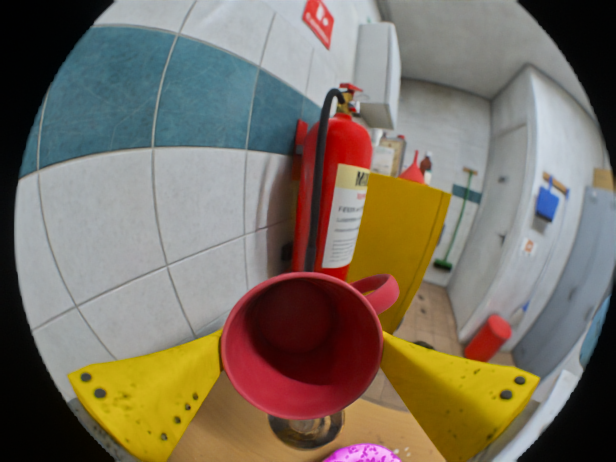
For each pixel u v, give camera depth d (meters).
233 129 0.215
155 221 0.153
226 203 0.250
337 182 0.289
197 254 0.223
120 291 0.114
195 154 0.178
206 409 0.124
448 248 1.832
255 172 0.285
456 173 1.579
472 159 1.427
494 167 1.180
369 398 0.741
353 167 0.283
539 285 0.602
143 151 0.116
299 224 0.348
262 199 0.323
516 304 0.753
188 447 0.059
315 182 0.272
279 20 0.168
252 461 0.074
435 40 0.672
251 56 0.177
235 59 0.159
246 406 0.149
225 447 0.082
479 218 1.472
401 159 0.614
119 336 0.103
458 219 1.695
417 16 0.493
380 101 0.504
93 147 0.060
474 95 1.134
